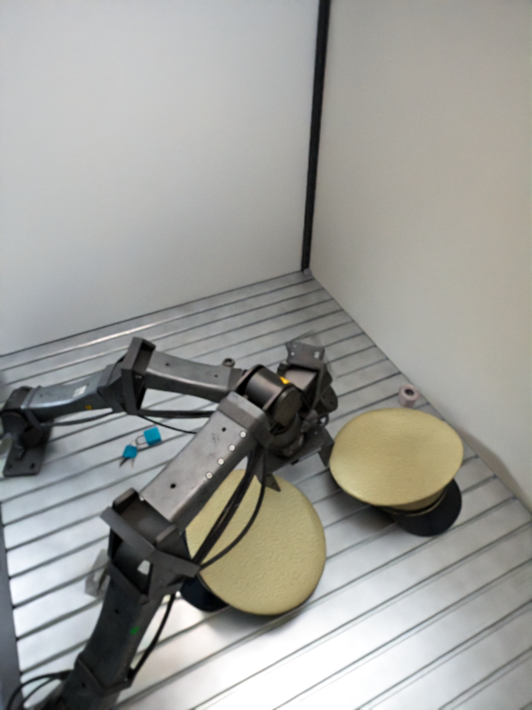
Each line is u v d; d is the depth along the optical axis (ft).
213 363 4.286
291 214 4.738
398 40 3.118
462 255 3.178
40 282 4.061
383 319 4.228
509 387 3.155
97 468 3.546
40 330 4.346
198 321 4.671
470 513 3.320
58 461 3.585
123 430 3.781
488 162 2.785
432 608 2.899
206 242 4.519
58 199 3.704
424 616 2.868
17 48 3.028
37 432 3.589
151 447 3.712
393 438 3.431
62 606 2.894
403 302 3.899
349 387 4.102
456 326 3.430
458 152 2.956
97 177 3.726
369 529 3.237
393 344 4.205
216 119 3.841
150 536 1.863
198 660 2.705
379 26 3.230
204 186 4.156
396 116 3.340
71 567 3.052
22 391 3.414
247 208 4.479
